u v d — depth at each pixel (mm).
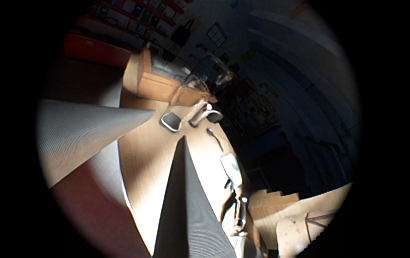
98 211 302
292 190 832
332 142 1438
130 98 256
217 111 355
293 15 446
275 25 1011
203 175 279
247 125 3449
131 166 158
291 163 927
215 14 1229
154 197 149
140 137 214
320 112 1439
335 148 1203
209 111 350
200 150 348
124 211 436
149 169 183
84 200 275
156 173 188
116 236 262
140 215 107
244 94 3405
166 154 241
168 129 291
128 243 273
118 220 358
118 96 1033
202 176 274
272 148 1498
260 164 1368
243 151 1951
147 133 237
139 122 55
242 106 3536
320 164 2649
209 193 245
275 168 1093
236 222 167
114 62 1078
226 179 339
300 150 4662
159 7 804
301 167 4315
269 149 1541
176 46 1689
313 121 2252
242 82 3342
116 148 714
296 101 2862
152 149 220
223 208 232
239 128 3140
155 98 327
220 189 283
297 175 830
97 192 382
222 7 1095
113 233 265
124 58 1134
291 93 2894
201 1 921
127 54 1107
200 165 299
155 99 332
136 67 371
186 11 1040
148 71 228
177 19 1146
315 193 3066
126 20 770
